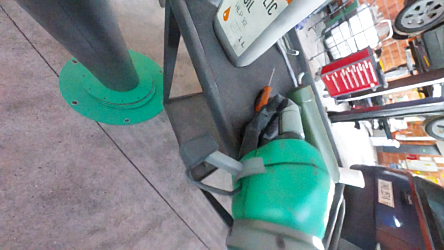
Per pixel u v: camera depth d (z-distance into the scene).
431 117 2.739
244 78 0.227
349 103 4.135
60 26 0.254
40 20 0.242
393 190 1.413
